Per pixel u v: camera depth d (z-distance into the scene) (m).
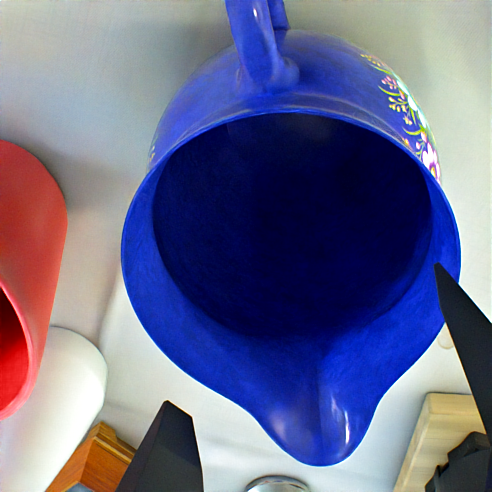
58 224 0.302
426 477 0.381
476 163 0.296
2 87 0.296
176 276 0.236
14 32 0.281
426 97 0.283
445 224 0.189
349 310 0.249
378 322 0.222
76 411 0.333
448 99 0.282
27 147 0.311
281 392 0.224
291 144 0.297
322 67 0.196
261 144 0.298
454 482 0.349
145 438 0.179
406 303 0.215
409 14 0.264
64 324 0.365
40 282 0.260
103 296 0.351
